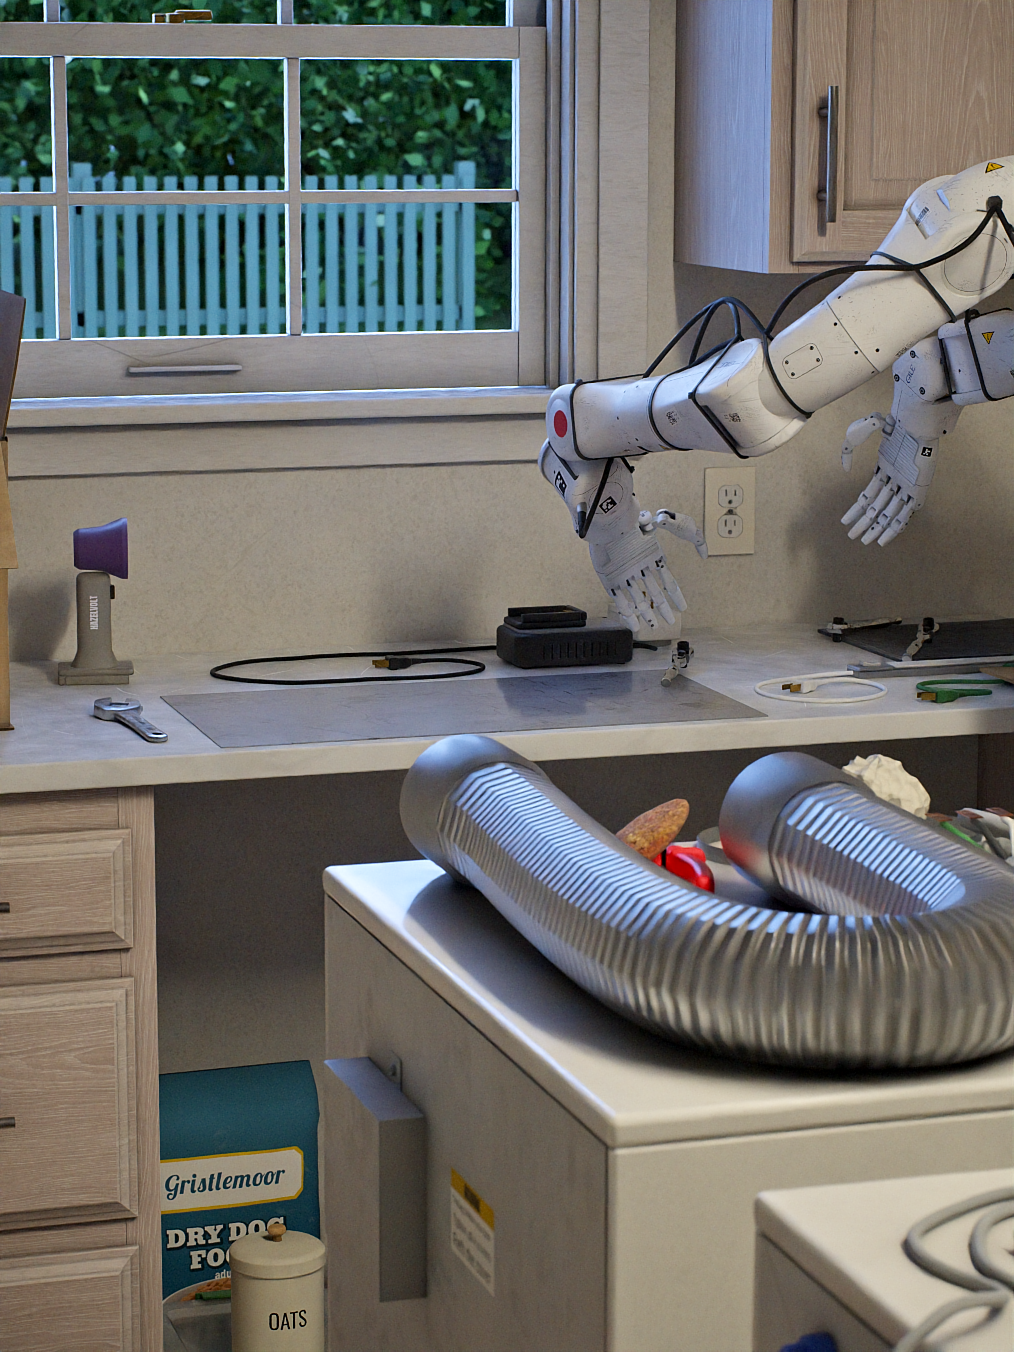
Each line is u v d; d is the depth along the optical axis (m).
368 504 4.093
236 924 4.131
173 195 4.017
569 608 3.998
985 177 3.245
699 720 3.608
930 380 3.846
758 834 2.417
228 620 4.063
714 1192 1.977
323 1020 4.187
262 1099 4.030
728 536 4.240
